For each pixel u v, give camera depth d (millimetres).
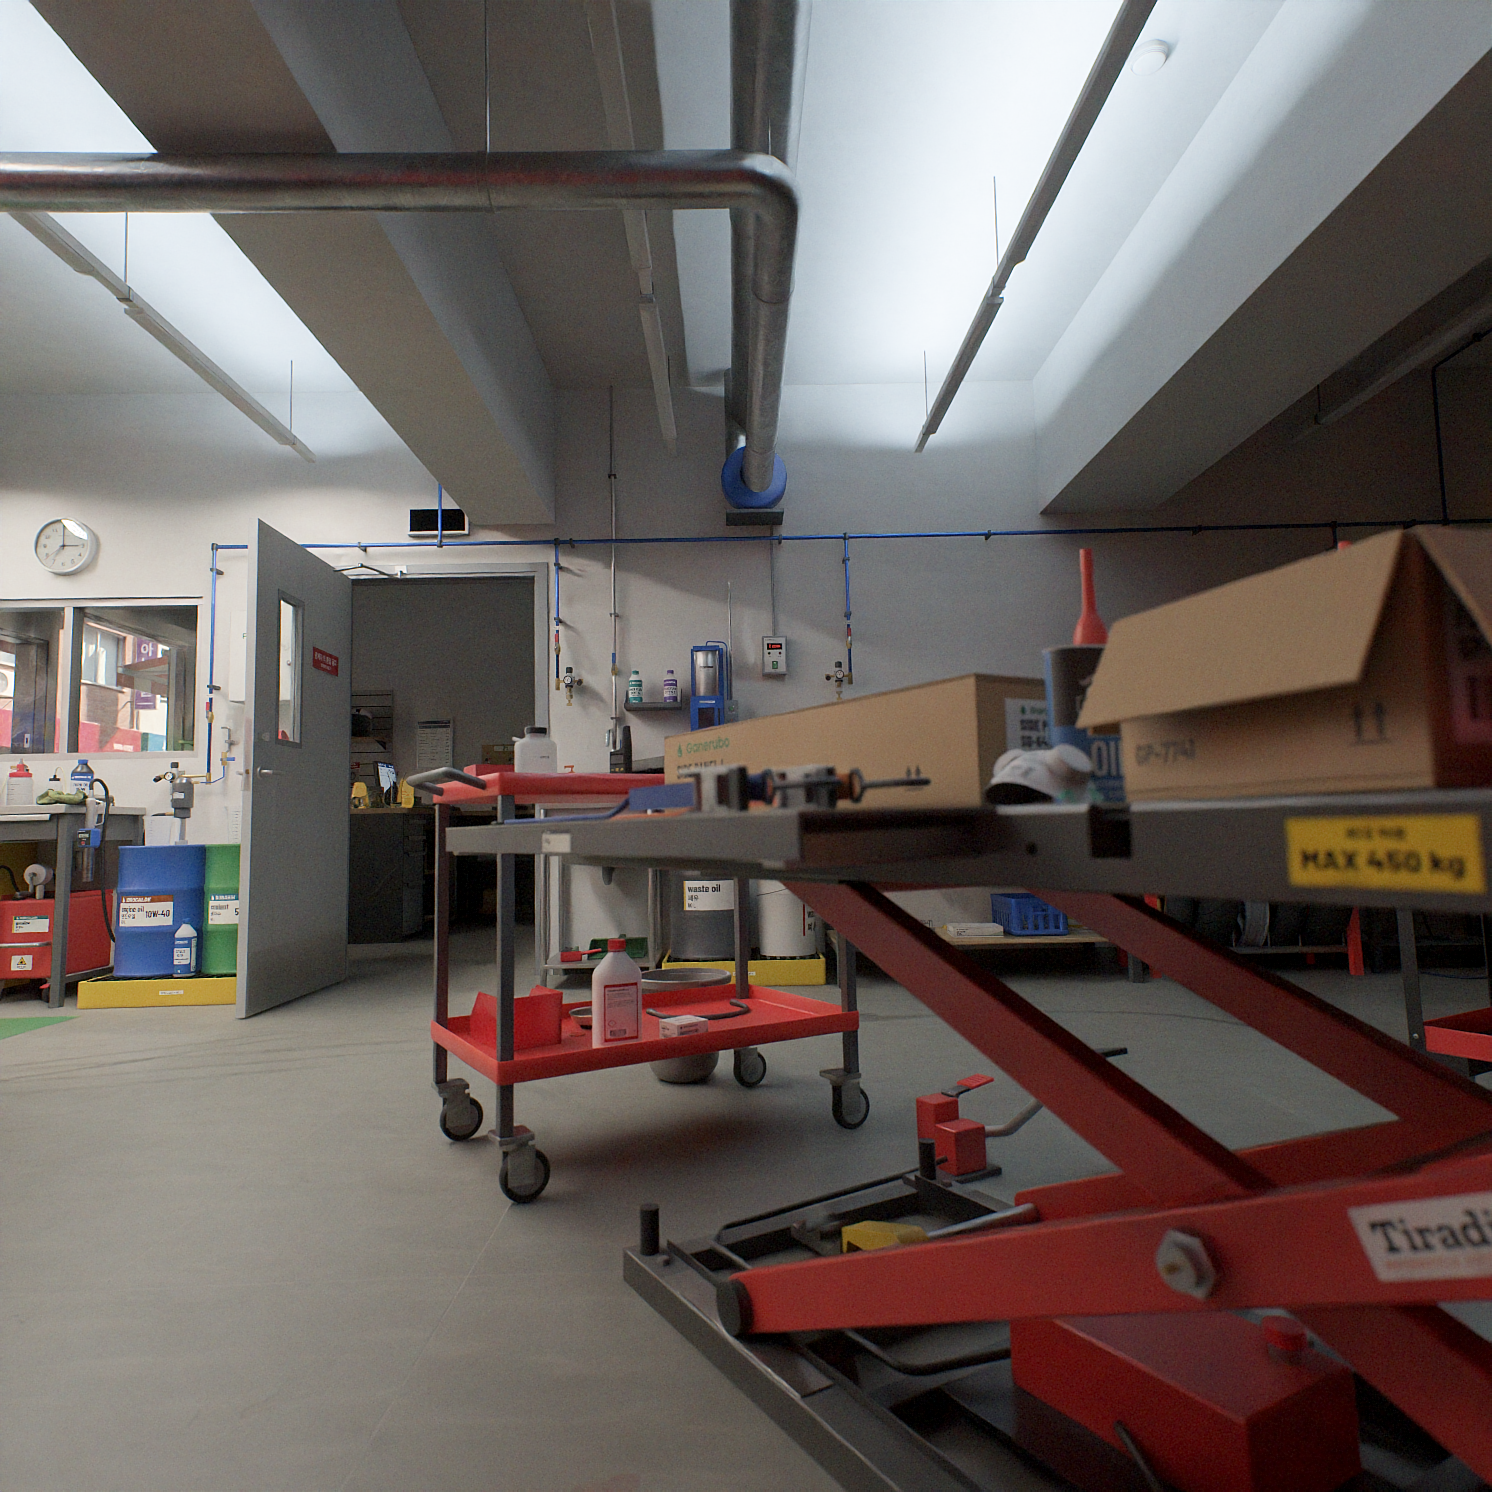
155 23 2008
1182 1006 3789
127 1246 1771
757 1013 2525
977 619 5157
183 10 1977
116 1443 1199
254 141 2336
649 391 5265
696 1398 1248
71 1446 1197
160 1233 1823
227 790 5050
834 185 3658
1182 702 684
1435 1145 1106
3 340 4691
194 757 5090
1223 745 706
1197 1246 735
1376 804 564
